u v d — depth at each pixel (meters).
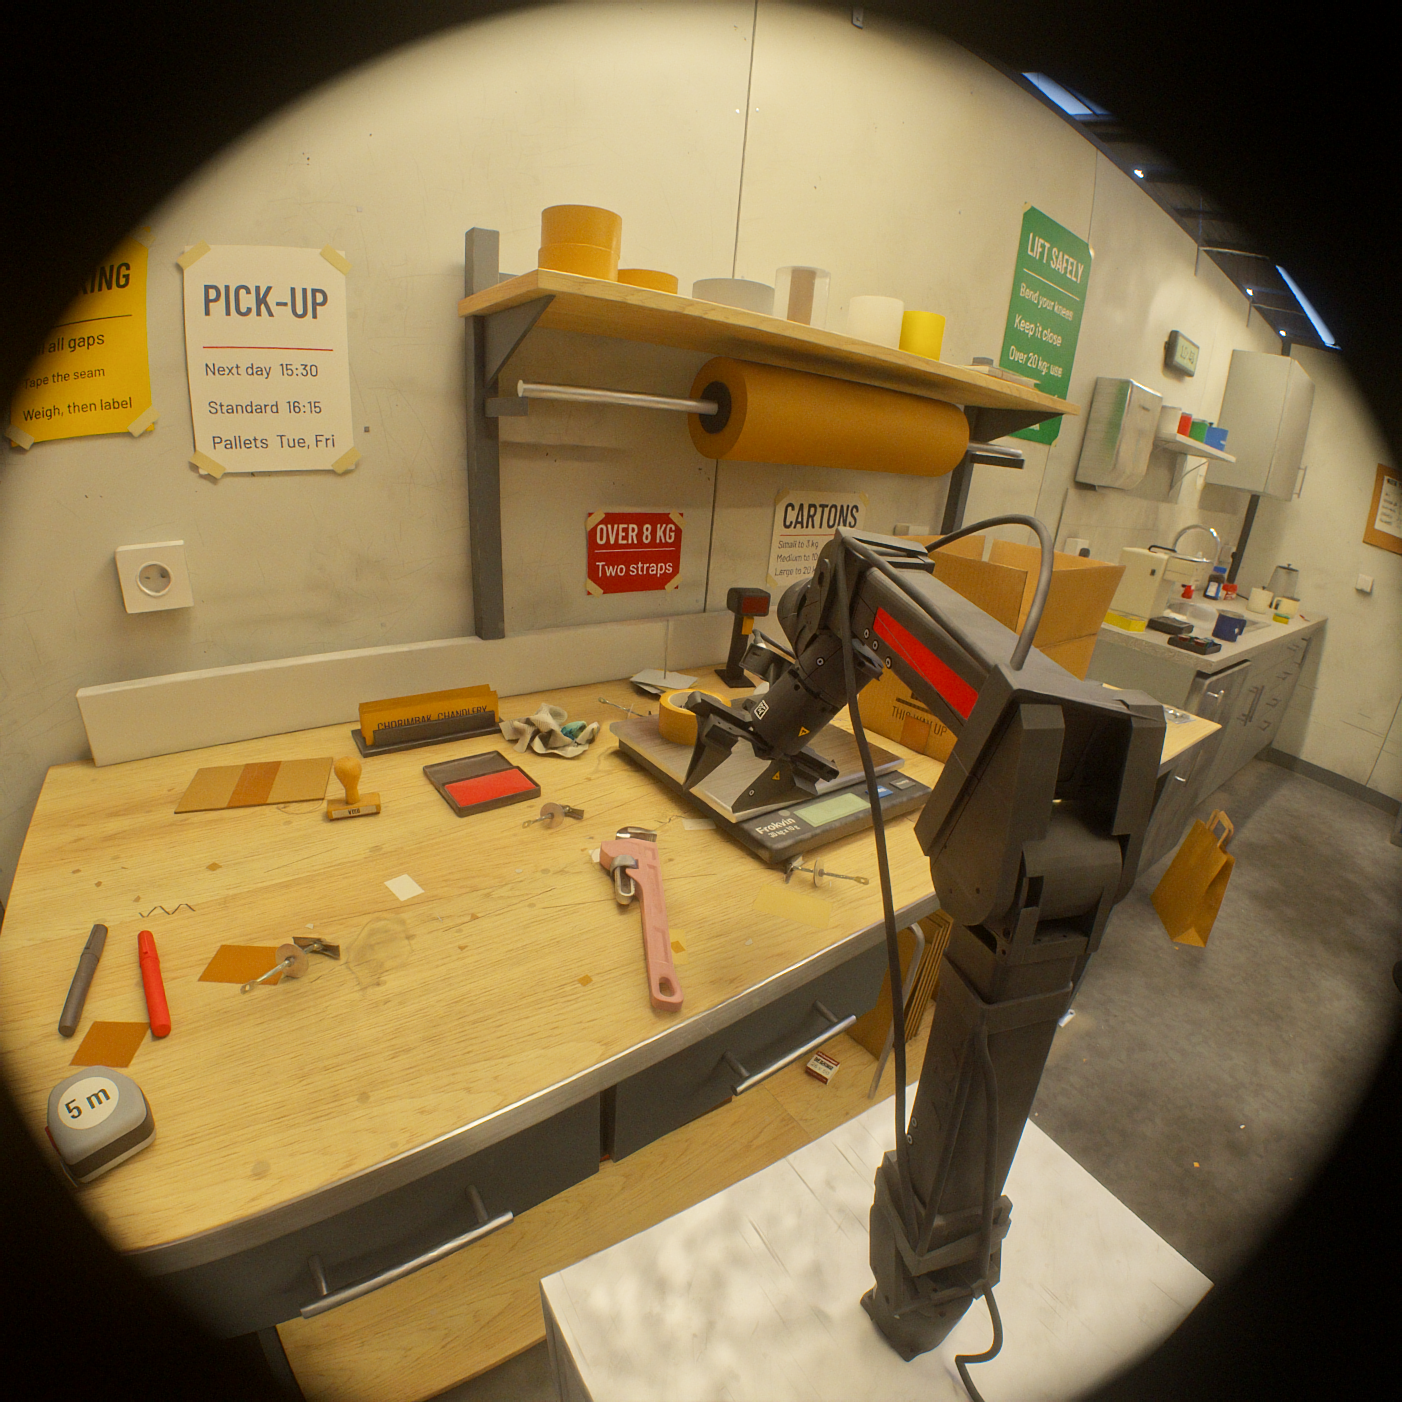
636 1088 0.589
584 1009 0.551
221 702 0.901
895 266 1.349
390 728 0.940
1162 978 1.893
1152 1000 1.807
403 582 1.043
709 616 1.370
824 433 1.085
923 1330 0.386
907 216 1.312
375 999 0.538
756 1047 0.689
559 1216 1.033
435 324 0.916
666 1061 0.599
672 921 0.661
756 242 1.148
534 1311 0.893
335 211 0.778
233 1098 0.436
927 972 1.320
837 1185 0.523
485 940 0.615
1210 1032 1.691
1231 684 2.106
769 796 0.609
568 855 0.750
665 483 1.248
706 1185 1.105
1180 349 2.185
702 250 1.098
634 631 1.272
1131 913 2.190
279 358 0.817
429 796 0.843
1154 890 2.324
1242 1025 1.712
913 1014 1.373
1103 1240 0.475
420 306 0.894
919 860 0.794
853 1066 1.359
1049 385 1.836
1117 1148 1.369
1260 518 3.369
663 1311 0.426
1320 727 3.318
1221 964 1.956
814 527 1.511
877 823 0.413
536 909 0.662
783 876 0.744
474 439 0.963
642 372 1.132
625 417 1.149
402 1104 0.453
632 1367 0.390
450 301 0.913
